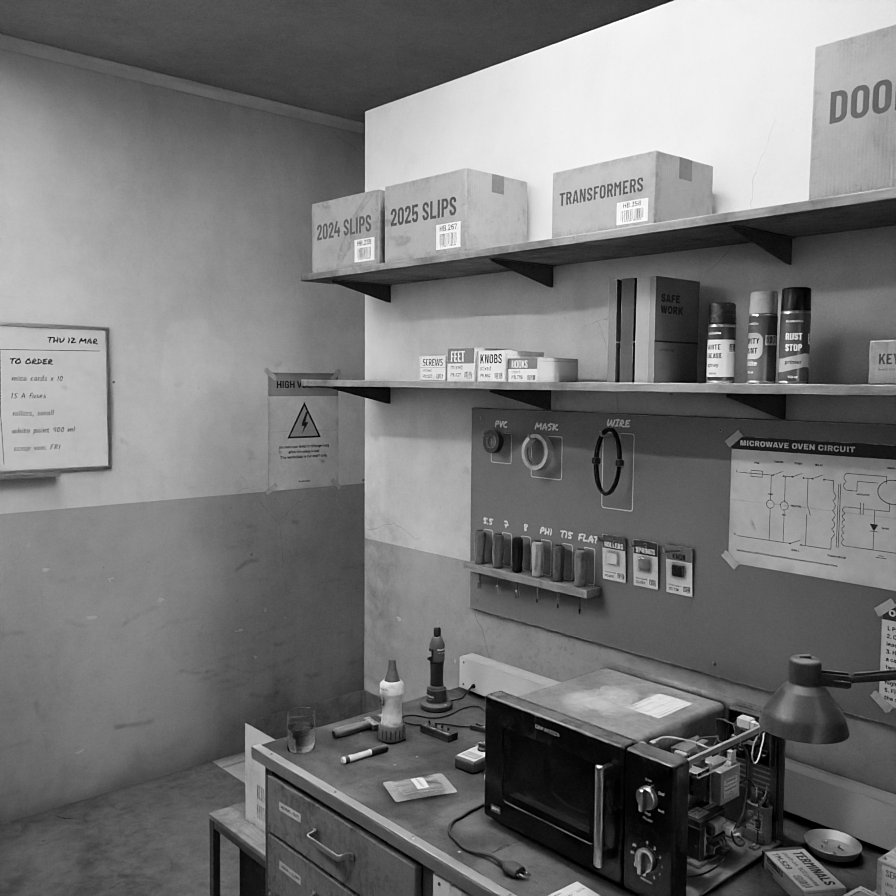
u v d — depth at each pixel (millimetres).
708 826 1802
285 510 4667
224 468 4424
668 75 2242
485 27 3496
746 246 2106
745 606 2130
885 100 1608
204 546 4379
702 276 2194
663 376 2054
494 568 2675
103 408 4005
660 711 1923
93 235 3944
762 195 2071
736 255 2125
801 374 1809
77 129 3875
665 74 2248
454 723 2567
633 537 2359
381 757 2332
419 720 2587
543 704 1958
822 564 1986
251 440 4512
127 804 4025
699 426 2199
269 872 2375
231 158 4350
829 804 1960
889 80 1602
